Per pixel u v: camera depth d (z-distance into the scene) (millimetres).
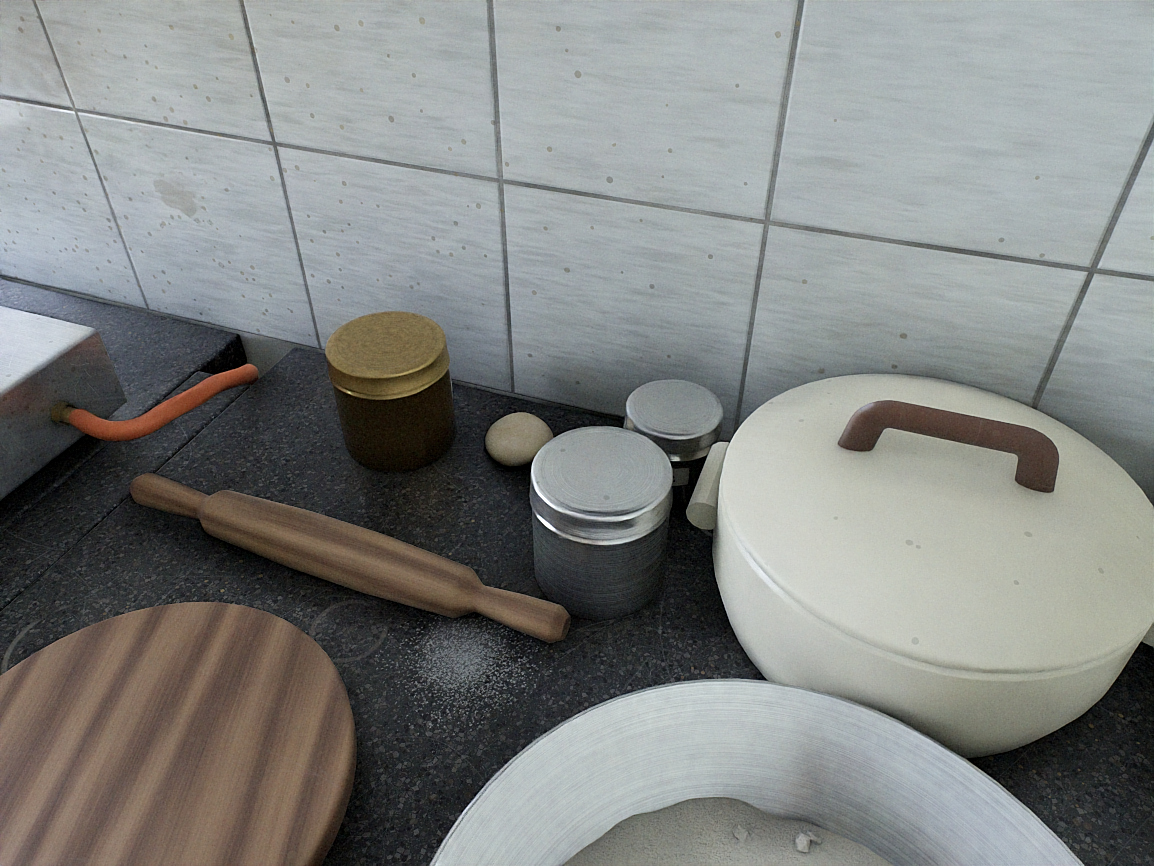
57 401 690
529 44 603
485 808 443
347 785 478
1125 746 533
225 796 467
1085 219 546
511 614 574
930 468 526
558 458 584
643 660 580
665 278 673
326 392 804
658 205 639
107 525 678
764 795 494
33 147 831
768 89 565
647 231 654
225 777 475
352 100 678
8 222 907
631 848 471
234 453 741
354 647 589
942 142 548
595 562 566
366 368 663
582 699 558
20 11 742
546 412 780
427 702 557
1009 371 620
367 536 610
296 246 788
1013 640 453
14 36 760
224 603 565
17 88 794
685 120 595
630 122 610
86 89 766
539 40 599
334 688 516
